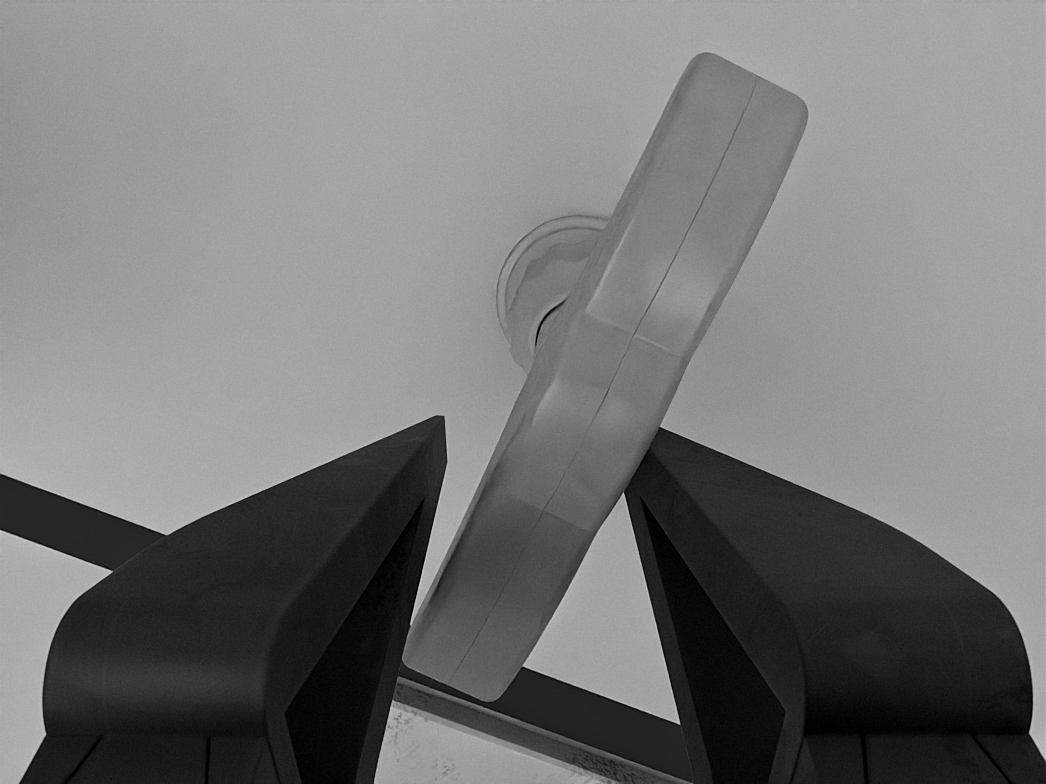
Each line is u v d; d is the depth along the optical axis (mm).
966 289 264
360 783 102
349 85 257
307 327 268
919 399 269
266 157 260
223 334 269
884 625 71
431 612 127
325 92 257
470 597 125
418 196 262
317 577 82
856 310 265
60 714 71
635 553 278
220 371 270
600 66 255
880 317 266
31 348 270
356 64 256
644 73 255
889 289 264
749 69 255
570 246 235
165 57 256
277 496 102
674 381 114
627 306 113
